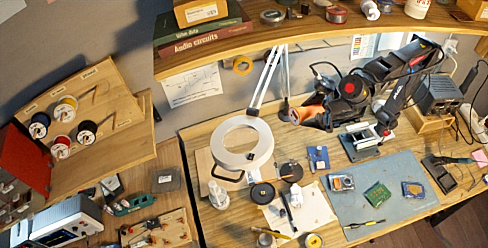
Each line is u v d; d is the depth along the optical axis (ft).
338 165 3.255
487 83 4.382
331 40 2.673
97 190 3.155
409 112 3.432
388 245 5.610
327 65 3.113
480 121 3.374
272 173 3.198
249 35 1.736
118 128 2.245
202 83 2.744
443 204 3.090
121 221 3.005
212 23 1.588
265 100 3.378
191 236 2.937
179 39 1.618
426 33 2.889
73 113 1.679
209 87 2.832
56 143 1.871
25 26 1.175
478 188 3.178
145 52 2.086
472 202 5.966
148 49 2.072
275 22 1.740
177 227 2.943
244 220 3.016
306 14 1.841
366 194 3.071
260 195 2.976
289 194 3.119
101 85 1.740
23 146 1.710
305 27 1.775
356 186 3.151
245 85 3.020
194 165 3.258
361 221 3.005
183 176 3.208
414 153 3.337
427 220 5.796
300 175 3.154
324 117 2.266
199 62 1.672
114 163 2.157
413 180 3.188
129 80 2.285
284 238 2.729
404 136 3.429
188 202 3.089
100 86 1.743
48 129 1.789
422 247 5.587
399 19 1.889
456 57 3.464
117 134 2.272
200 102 3.003
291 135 3.402
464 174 3.247
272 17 1.715
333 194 3.114
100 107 1.926
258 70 2.870
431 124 3.475
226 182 3.152
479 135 3.436
